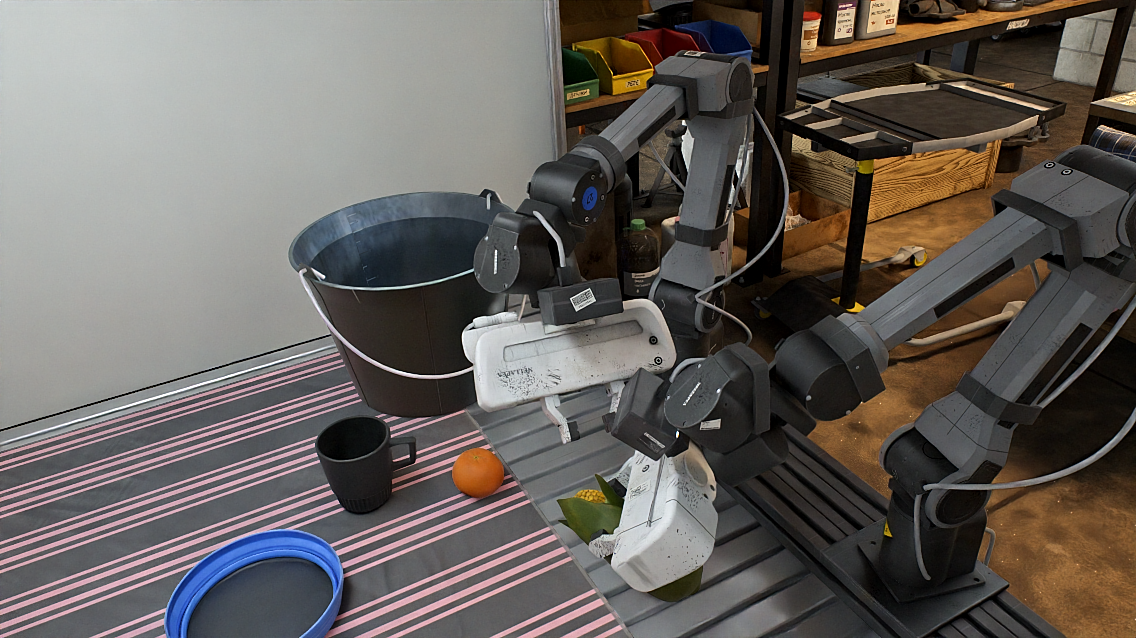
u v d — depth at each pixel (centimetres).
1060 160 67.1
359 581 90.7
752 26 300.8
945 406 75.2
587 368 78.6
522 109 137.4
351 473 95.0
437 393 113.5
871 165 251.0
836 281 314.5
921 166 357.3
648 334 80.9
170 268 121.3
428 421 115.5
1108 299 67.4
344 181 128.2
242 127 117.7
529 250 75.5
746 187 363.5
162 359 126.6
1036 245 63.2
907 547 77.9
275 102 118.4
